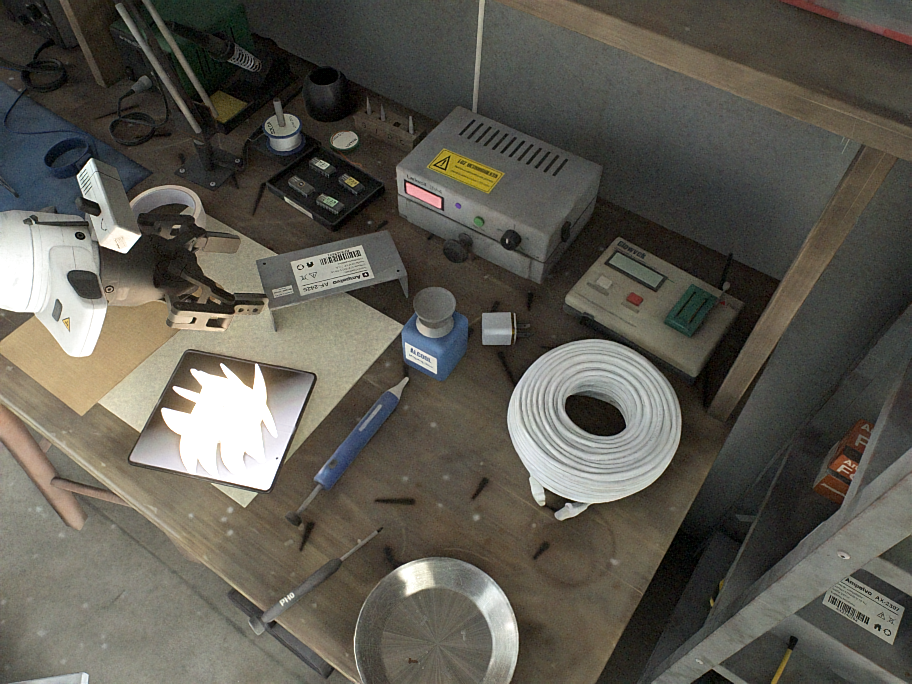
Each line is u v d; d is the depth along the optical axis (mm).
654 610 1500
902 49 490
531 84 989
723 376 816
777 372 1094
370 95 1088
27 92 1080
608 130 967
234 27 1055
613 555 699
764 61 480
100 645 1447
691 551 1571
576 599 675
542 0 530
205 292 716
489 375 812
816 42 493
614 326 816
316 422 771
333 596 674
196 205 915
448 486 737
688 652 958
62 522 1588
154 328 833
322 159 998
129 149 1014
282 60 1079
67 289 606
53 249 613
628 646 1460
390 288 881
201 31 951
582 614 668
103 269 649
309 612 665
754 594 764
